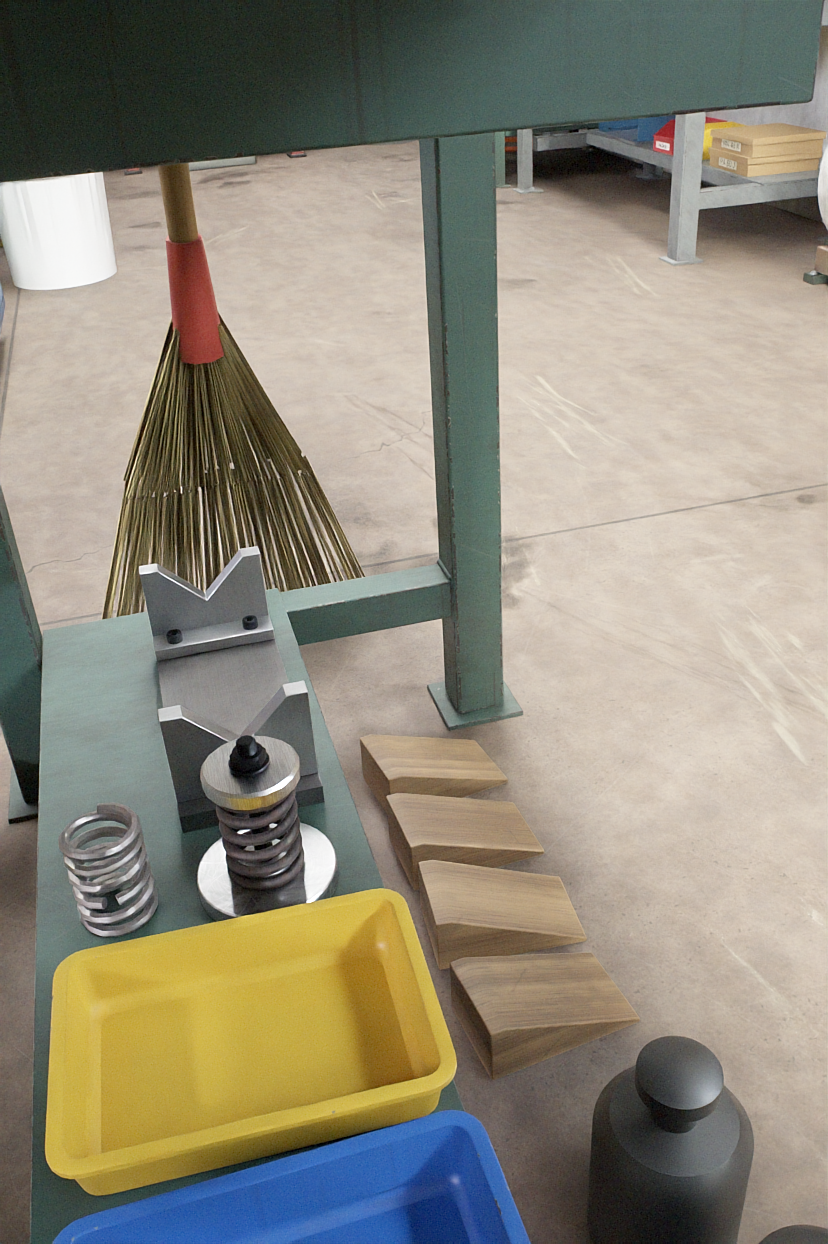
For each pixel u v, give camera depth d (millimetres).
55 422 1942
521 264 2723
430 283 923
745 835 957
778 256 2658
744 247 2752
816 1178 689
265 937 633
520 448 1722
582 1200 686
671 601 1301
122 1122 562
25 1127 751
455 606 1055
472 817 959
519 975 796
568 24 422
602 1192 620
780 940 855
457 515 1005
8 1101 769
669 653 1207
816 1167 695
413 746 1034
